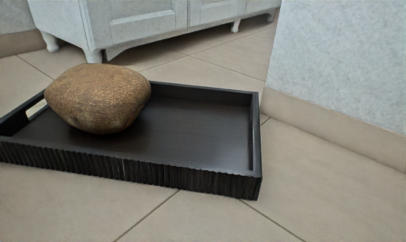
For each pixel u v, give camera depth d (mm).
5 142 448
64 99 478
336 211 422
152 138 538
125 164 432
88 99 467
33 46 974
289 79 587
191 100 677
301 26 523
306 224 399
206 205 421
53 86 503
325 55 516
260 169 417
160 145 520
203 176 418
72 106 471
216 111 638
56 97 487
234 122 600
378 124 505
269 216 409
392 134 489
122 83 503
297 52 550
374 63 467
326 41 504
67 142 516
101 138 531
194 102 671
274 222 401
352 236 385
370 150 528
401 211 427
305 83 566
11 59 905
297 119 607
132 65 903
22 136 526
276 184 466
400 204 439
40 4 839
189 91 663
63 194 428
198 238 373
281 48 570
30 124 561
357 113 522
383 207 432
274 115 644
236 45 1144
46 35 941
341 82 517
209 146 523
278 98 617
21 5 903
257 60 996
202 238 373
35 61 898
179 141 533
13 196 420
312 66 541
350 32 472
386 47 446
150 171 433
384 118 494
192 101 675
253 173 408
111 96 474
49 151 443
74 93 477
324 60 521
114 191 437
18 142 448
